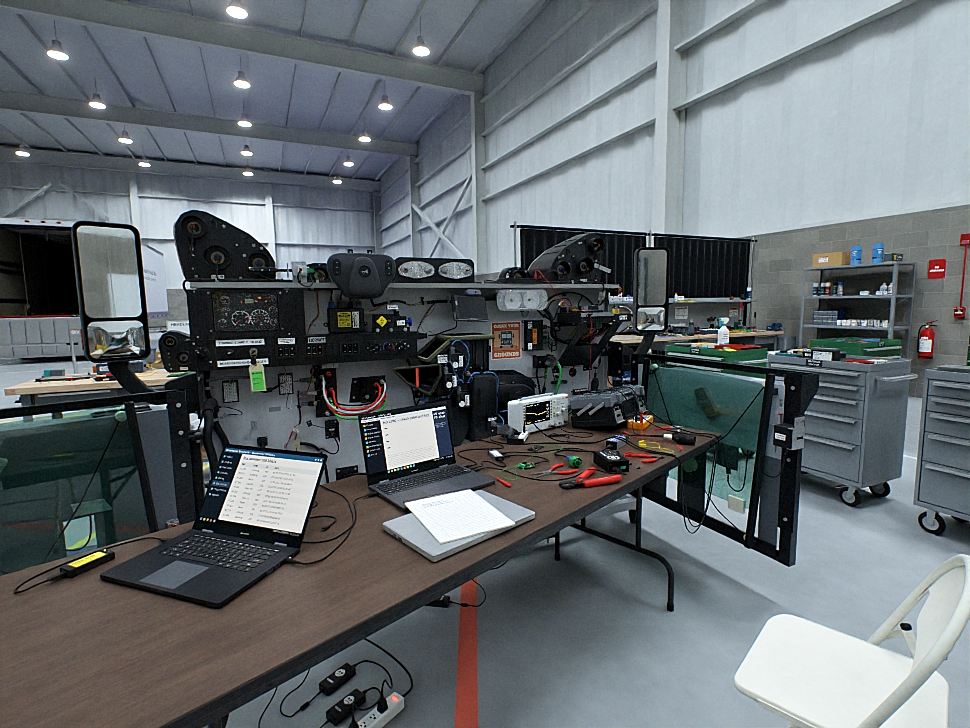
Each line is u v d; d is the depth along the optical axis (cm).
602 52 1231.3
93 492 167.2
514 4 1428.8
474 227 1877.3
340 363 243.9
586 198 1324.6
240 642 90.3
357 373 247.9
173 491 183.4
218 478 138.7
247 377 222.3
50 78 1847.7
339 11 1451.4
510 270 300.6
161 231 2919.3
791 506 212.9
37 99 1946.5
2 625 96.1
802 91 792.7
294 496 129.1
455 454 201.4
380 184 3375.4
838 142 752.6
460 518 135.1
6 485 152.4
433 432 182.4
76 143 2576.4
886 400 312.8
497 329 278.8
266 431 232.5
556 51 1402.8
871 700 112.0
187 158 2861.3
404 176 2860.1
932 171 648.2
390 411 173.3
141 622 96.4
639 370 291.1
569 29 1343.6
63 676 82.5
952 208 623.9
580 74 1316.1
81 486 164.9
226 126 2226.4
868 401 304.3
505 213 1752.5
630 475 174.3
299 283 221.2
